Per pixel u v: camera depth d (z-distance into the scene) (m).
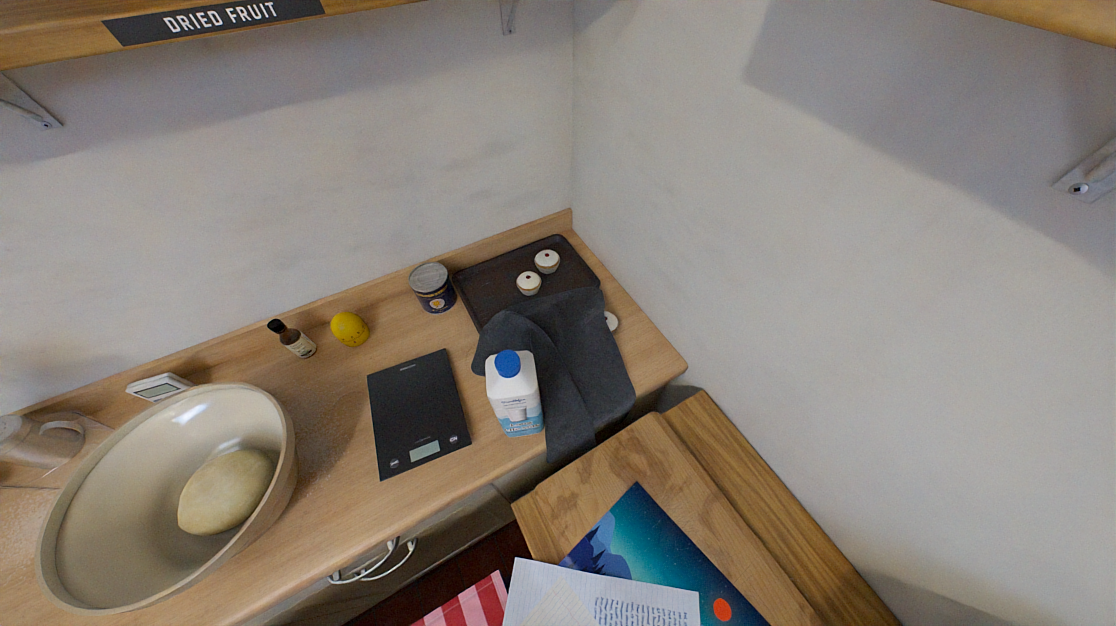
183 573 0.478
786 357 0.491
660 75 0.482
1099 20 0.086
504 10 0.534
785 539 0.559
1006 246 0.264
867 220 0.336
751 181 0.427
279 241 0.624
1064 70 0.213
